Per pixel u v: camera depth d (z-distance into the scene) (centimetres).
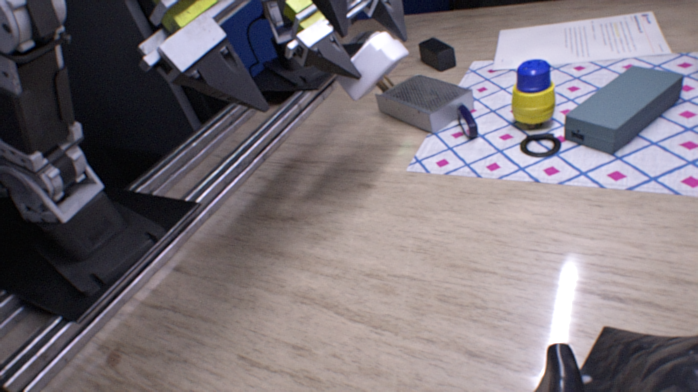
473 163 66.6
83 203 60.7
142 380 50.7
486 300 47.6
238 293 57.7
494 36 101.6
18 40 40.8
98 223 62.3
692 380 29.4
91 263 61.2
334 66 54.8
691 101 65.2
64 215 58.2
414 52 105.9
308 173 76.0
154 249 62.4
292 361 47.7
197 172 86.1
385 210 63.3
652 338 37.2
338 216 64.9
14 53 46.7
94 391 51.1
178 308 58.3
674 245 47.2
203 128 91.7
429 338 45.8
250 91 33.8
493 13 113.0
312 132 87.2
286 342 49.8
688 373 30.1
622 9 95.9
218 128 91.9
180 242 68.3
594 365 39.2
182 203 69.5
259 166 82.0
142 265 63.0
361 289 53.1
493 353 42.8
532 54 89.5
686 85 68.6
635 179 55.8
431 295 49.9
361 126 84.2
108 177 207.8
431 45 95.5
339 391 43.7
